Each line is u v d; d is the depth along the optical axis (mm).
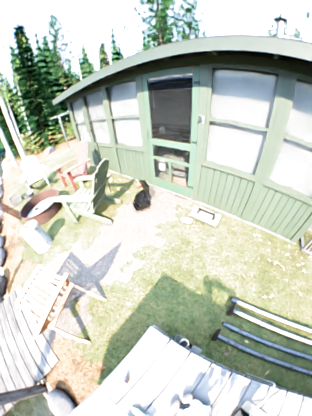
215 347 899
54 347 837
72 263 1594
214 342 935
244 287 1286
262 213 1748
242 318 1055
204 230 1922
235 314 1097
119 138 2584
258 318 1019
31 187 2976
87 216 2040
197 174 2056
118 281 1438
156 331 683
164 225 2029
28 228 1506
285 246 1575
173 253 1686
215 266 1515
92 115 2604
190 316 1142
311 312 878
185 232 1917
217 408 305
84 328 1040
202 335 997
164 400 373
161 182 2633
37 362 664
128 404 349
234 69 932
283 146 1123
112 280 1446
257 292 1218
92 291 1340
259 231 1826
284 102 852
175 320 1124
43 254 1678
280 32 1119
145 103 1775
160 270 1529
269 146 1217
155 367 523
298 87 678
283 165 1233
